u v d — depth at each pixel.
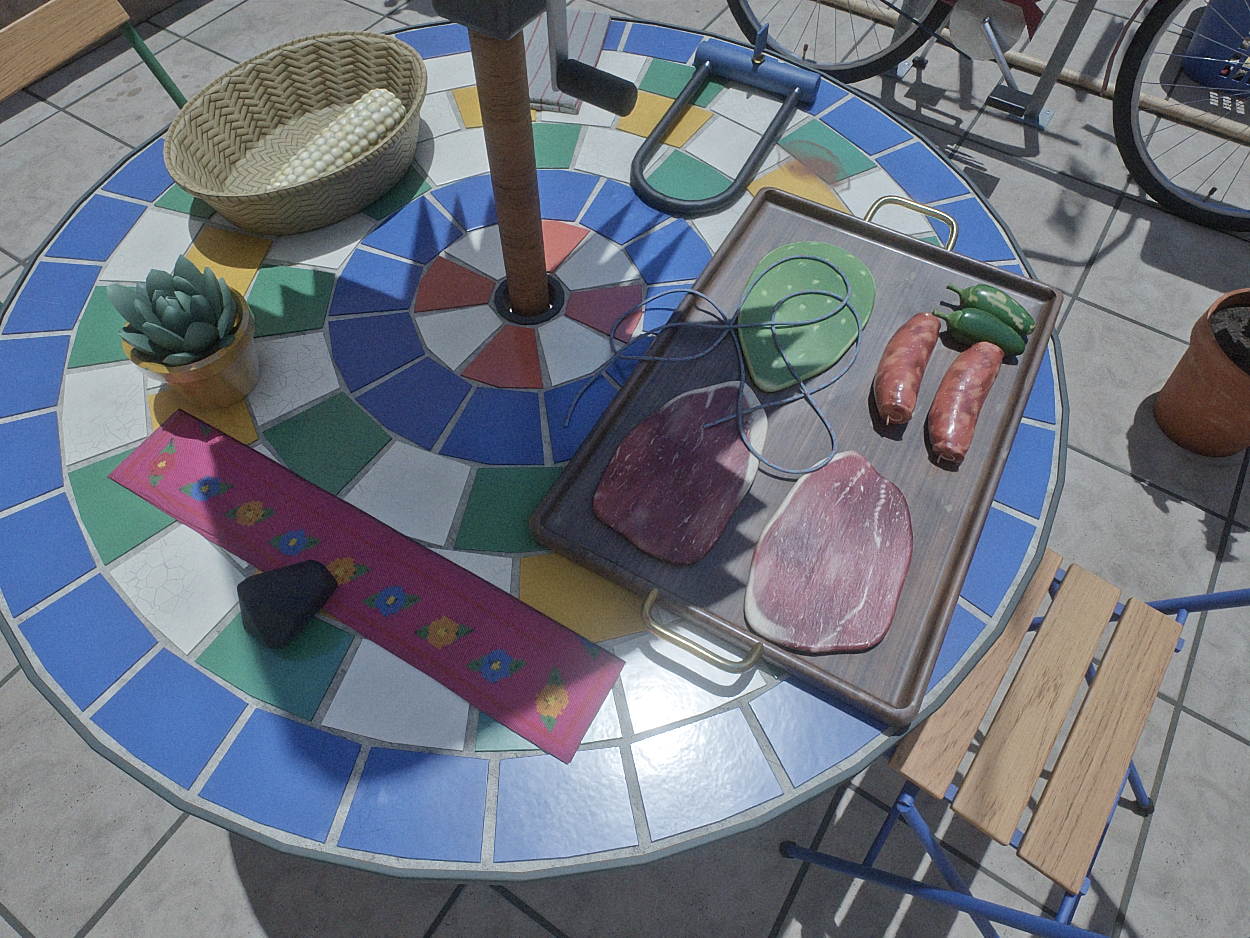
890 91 2.157
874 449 0.659
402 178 0.846
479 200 0.829
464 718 0.549
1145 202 1.930
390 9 2.350
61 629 0.580
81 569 0.605
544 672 0.564
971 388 0.655
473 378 0.705
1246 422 1.412
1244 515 1.473
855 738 0.544
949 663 0.572
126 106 2.095
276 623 0.552
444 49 0.973
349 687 0.560
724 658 0.536
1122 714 0.813
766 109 0.915
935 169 0.861
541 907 1.127
